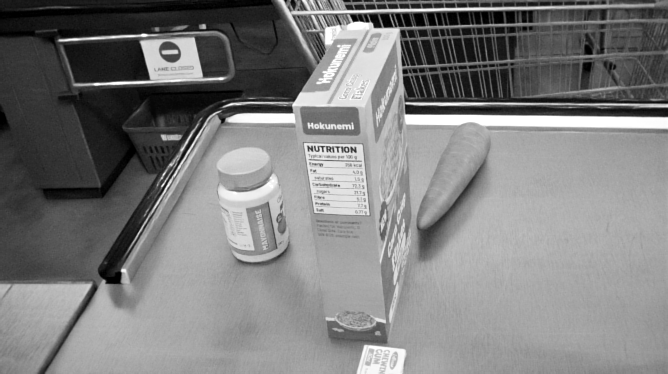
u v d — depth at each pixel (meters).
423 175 1.071
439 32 2.038
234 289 0.894
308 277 0.898
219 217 1.036
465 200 1.003
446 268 0.883
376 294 0.750
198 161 1.179
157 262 0.960
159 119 3.043
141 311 0.878
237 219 0.895
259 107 1.279
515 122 1.170
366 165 0.666
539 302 0.815
